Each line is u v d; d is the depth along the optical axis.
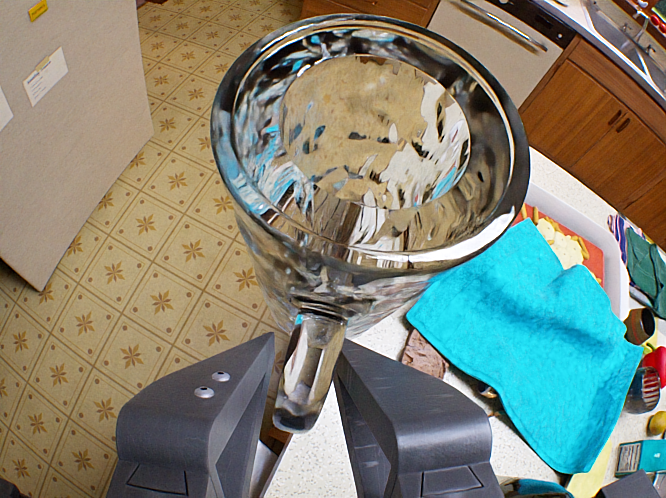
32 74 0.705
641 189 1.785
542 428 0.499
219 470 0.094
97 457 1.064
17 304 1.181
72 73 0.868
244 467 0.095
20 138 0.787
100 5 0.798
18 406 1.034
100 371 1.193
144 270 1.376
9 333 1.128
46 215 1.068
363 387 0.092
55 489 0.954
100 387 1.170
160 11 1.972
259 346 0.120
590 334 0.527
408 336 0.522
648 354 0.578
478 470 0.066
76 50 0.826
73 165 1.107
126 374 1.216
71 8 0.697
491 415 0.486
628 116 1.486
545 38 1.406
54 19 0.663
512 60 1.595
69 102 0.928
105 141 1.231
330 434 0.454
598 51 1.316
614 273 0.610
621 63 1.270
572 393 0.539
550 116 1.760
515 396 0.495
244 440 0.103
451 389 0.084
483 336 0.534
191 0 2.063
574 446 0.498
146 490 0.057
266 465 0.562
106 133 1.212
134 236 1.416
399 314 0.536
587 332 0.527
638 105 1.400
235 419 0.084
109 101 1.129
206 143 1.647
